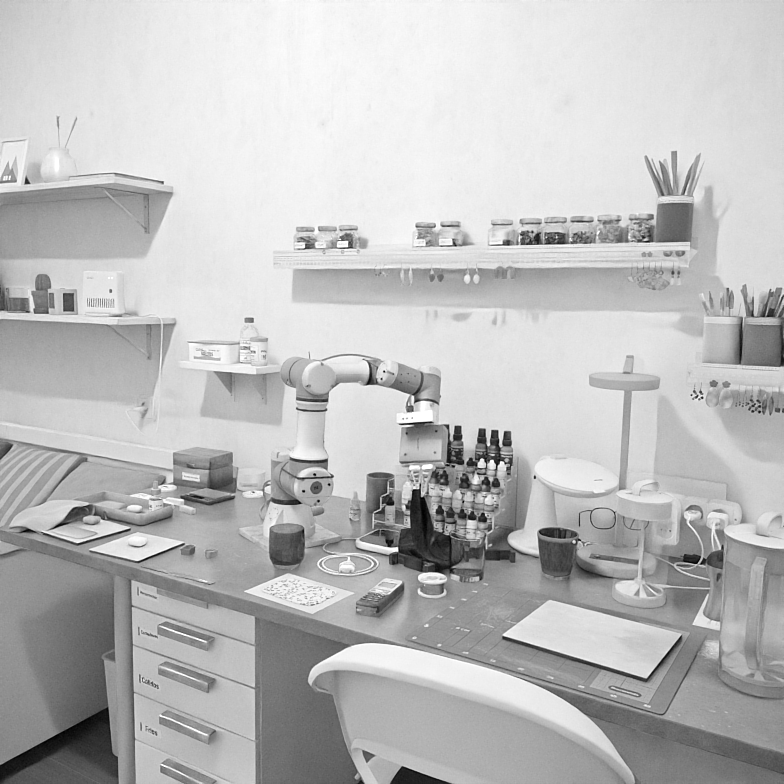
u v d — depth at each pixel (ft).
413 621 4.649
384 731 3.899
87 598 7.476
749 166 5.431
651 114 5.736
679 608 4.918
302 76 7.323
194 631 5.859
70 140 9.120
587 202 6.043
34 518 6.273
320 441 5.707
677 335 5.789
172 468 8.515
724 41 5.438
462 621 4.637
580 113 6.005
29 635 6.963
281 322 7.736
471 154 6.508
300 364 5.718
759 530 3.796
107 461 9.124
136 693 6.314
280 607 4.822
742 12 5.363
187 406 8.534
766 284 5.446
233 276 8.007
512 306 6.447
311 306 7.524
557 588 5.222
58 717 7.297
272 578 5.313
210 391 8.331
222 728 5.829
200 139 8.063
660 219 5.524
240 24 7.647
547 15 6.066
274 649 5.755
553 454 5.879
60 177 8.626
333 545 6.038
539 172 6.219
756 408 5.254
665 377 5.863
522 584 5.283
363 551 5.909
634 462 6.045
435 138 6.667
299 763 6.151
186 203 8.252
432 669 3.480
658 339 5.863
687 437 5.821
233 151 7.848
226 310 8.101
